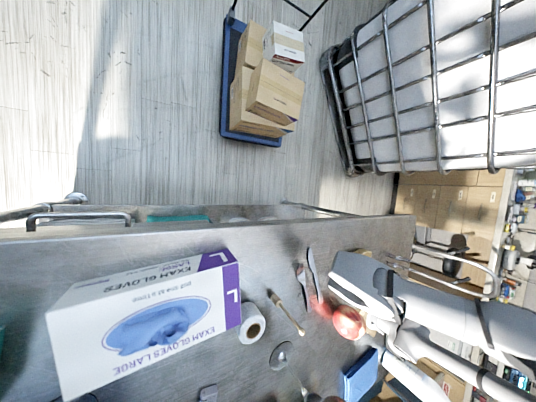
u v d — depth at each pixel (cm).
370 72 126.4
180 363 33.4
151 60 98.3
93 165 91.7
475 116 96.3
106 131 92.6
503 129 90.7
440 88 102.1
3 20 73.6
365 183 203.5
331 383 57.7
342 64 139.3
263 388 44.0
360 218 56.5
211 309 28.3
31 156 81.3
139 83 96.9
